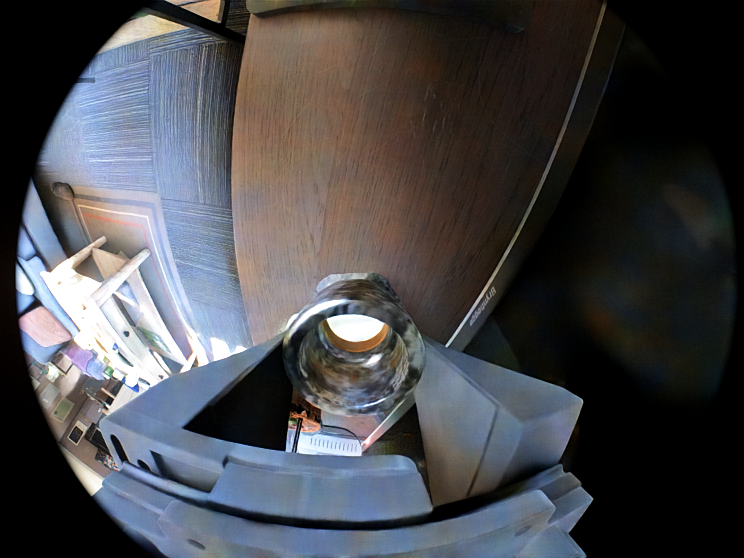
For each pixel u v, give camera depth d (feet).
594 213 0.235
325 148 0.525
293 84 0.417
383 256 0.715
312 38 0.344
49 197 1.961
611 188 0.202
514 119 0.441
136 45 1.005
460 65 0.377
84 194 2.094
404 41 0.351
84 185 1.996
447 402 0.212
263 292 0.827
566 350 0.252
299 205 0.621
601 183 0.219
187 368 4.435
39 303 2.337
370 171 0.561
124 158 1.886
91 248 2.374
